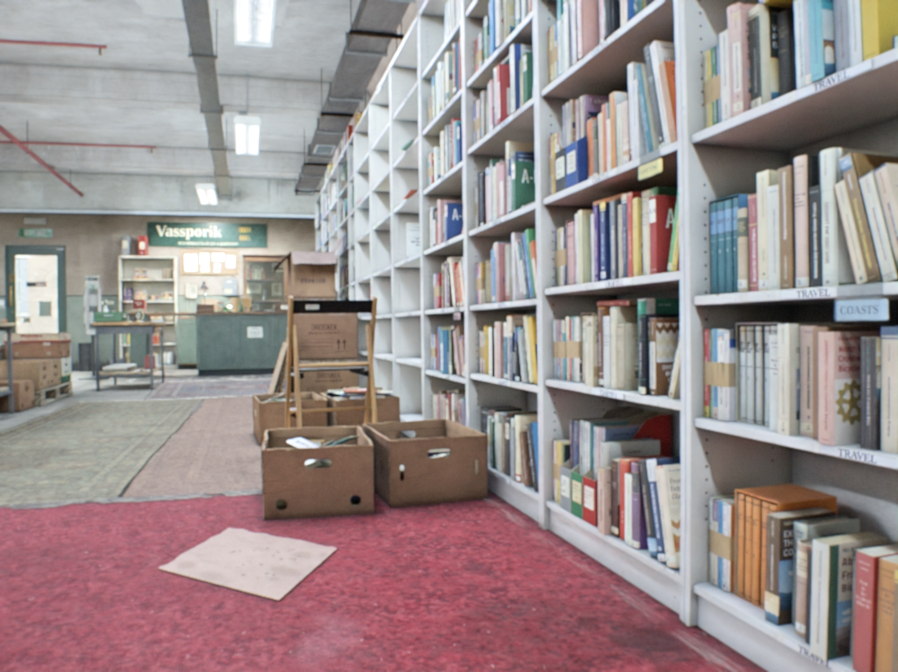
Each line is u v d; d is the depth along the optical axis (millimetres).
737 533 1456
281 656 1416
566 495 2159
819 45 1146
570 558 2009
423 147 3813
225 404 6255
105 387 8286
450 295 3453
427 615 1621
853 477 1424
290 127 9333
